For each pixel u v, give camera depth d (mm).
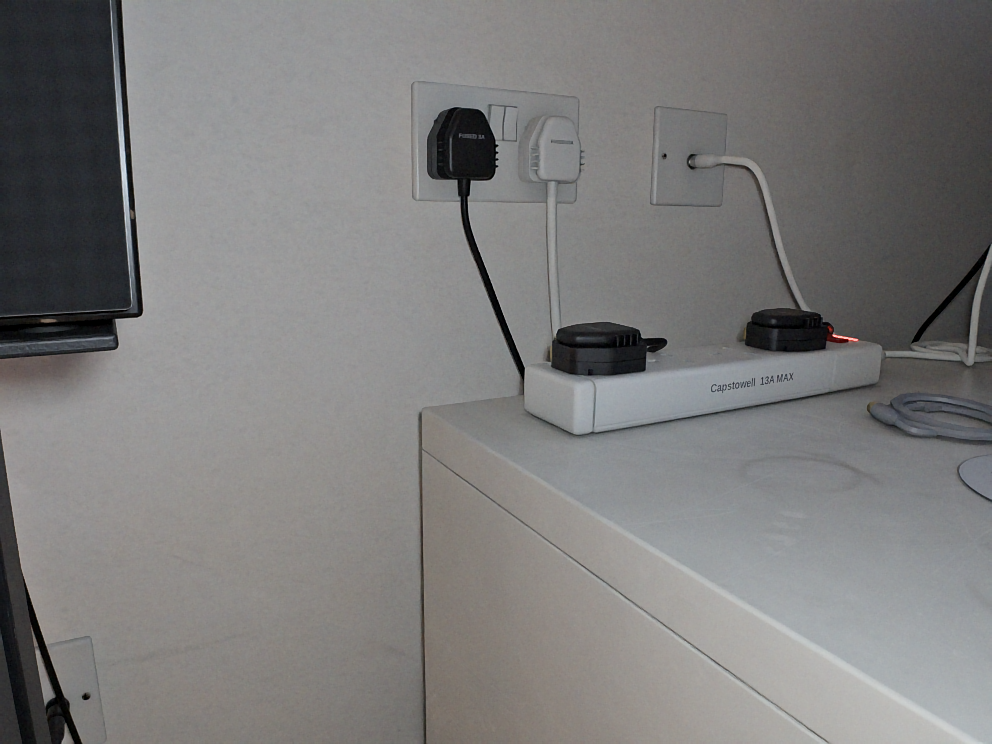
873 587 258
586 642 337
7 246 167
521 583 388
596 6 588
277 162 492
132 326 468
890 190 818
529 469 376
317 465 548
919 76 808
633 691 308
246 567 535
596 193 623
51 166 169
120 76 182
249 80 473
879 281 839
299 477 542
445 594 483
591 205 623
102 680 499
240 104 474
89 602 485
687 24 636
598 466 381
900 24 776
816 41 717
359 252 532
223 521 521
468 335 589
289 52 482
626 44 609
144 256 463
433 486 484
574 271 627
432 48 529
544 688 376
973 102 869
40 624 473
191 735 538
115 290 181
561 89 587
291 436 534
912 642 224
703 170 667
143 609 504
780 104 709
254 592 542
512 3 553
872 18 752
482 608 434
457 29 536
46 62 164
